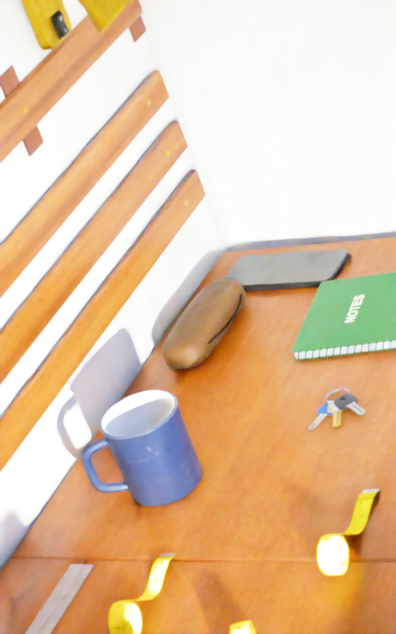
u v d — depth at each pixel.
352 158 2.166
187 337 2.051
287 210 2.248
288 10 2.083
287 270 2.177
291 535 1.729
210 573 1.719
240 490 1.824
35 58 1.965
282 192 2.236
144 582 1.742
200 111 2.214
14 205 1.914
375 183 2.174
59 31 1.969
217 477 1.858
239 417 1.944
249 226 2.286
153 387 2.060
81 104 2.041
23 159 1.934
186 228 2.233
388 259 2.136
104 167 2.055
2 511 1.860
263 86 2.157
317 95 2.135
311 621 1.607
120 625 1.647
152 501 1.843
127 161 2.121
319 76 2.118
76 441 1.990
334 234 2.241
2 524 1.859
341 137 2.155
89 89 2.057
